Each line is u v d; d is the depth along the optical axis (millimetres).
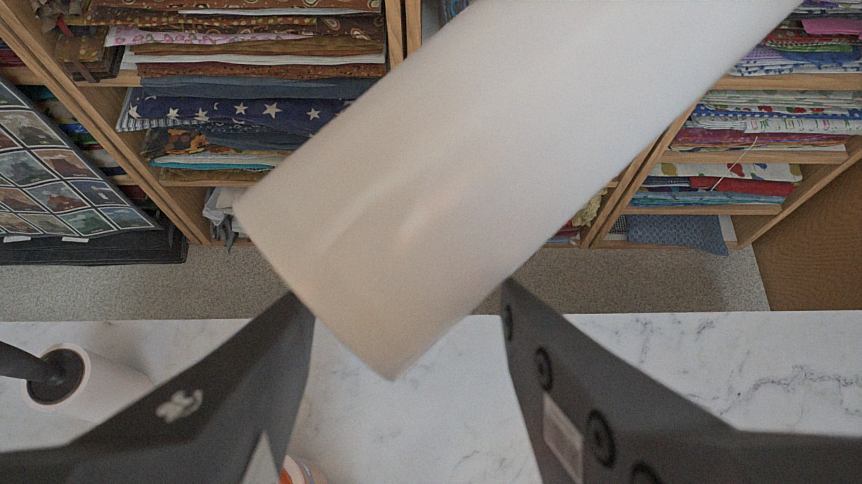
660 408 77
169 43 752
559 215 106
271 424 97
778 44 769
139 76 790
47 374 372
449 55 100
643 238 1303
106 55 790
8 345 337
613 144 104
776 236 1273
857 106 894
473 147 94
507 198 96
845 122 906
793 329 510
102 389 407
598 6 98
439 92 97
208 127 933
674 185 1123
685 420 74
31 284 1321
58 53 760
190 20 718
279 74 789
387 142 95
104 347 502
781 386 487
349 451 463
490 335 507
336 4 686
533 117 95
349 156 95
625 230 1337
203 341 504
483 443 466
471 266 98
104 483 53
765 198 1145
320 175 95
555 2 99
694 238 1303
